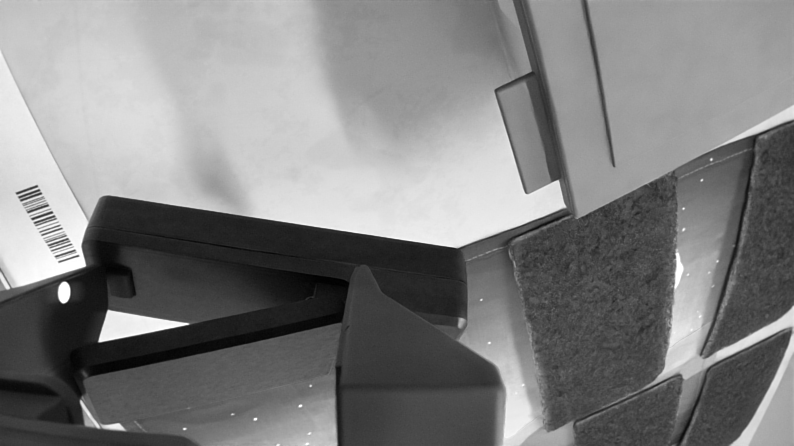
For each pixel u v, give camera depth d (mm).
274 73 207
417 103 229
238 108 211
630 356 367
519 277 295
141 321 259
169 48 191
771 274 360
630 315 337
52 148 200
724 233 333
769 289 372
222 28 192
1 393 75
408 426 79
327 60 209
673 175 286
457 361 86
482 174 259
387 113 229
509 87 167
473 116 239
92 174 211
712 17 160
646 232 299
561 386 363
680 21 159
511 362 350
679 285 352
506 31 196
